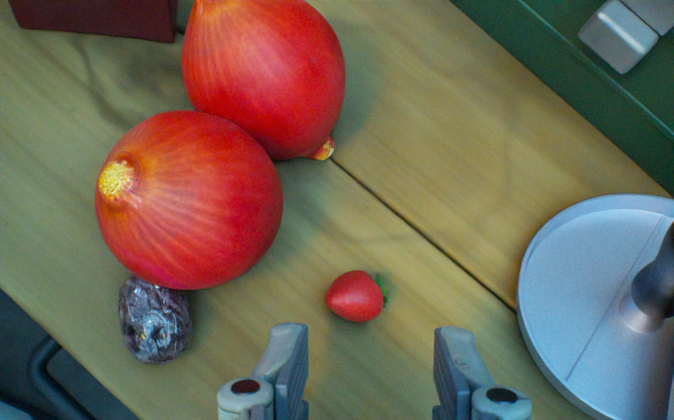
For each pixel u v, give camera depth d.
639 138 0.325
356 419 0.270
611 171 0.334
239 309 0.278
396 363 0.281
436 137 0.325
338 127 0.318
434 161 0.320
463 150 0.325
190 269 0.222
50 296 0.268
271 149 0.268
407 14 0.349
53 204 0.281
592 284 0.297
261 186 0.229
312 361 0.275
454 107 0.333
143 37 0.313
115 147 0.226
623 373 0.274
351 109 0.323
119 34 0.312
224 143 0.224
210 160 0.217
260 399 0.171
